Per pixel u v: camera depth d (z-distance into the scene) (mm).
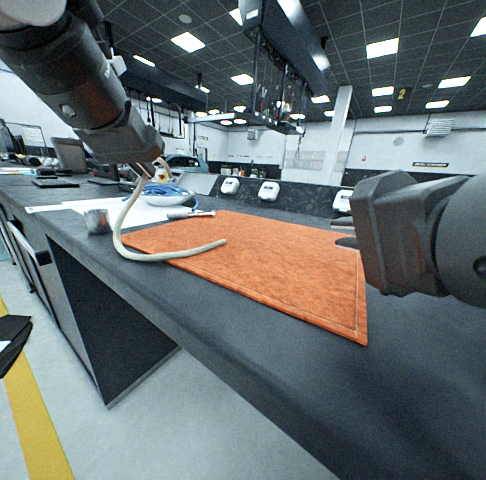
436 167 9152
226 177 973
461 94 6621
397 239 157
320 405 137
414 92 6696
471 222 101
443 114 8578
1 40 170
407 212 143
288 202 768
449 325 219
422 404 141
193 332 197
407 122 9294
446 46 4264
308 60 3469
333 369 162
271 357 169
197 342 195
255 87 2696
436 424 130
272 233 475
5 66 6210
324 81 4316
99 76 208
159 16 3911
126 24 4205
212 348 183
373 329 207
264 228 510
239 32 4229
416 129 9030
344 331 196
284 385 149
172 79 5407
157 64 5871
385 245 169
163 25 4164
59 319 1136
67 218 505
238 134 14659
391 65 5137
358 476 122
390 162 10058
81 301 711
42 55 173
